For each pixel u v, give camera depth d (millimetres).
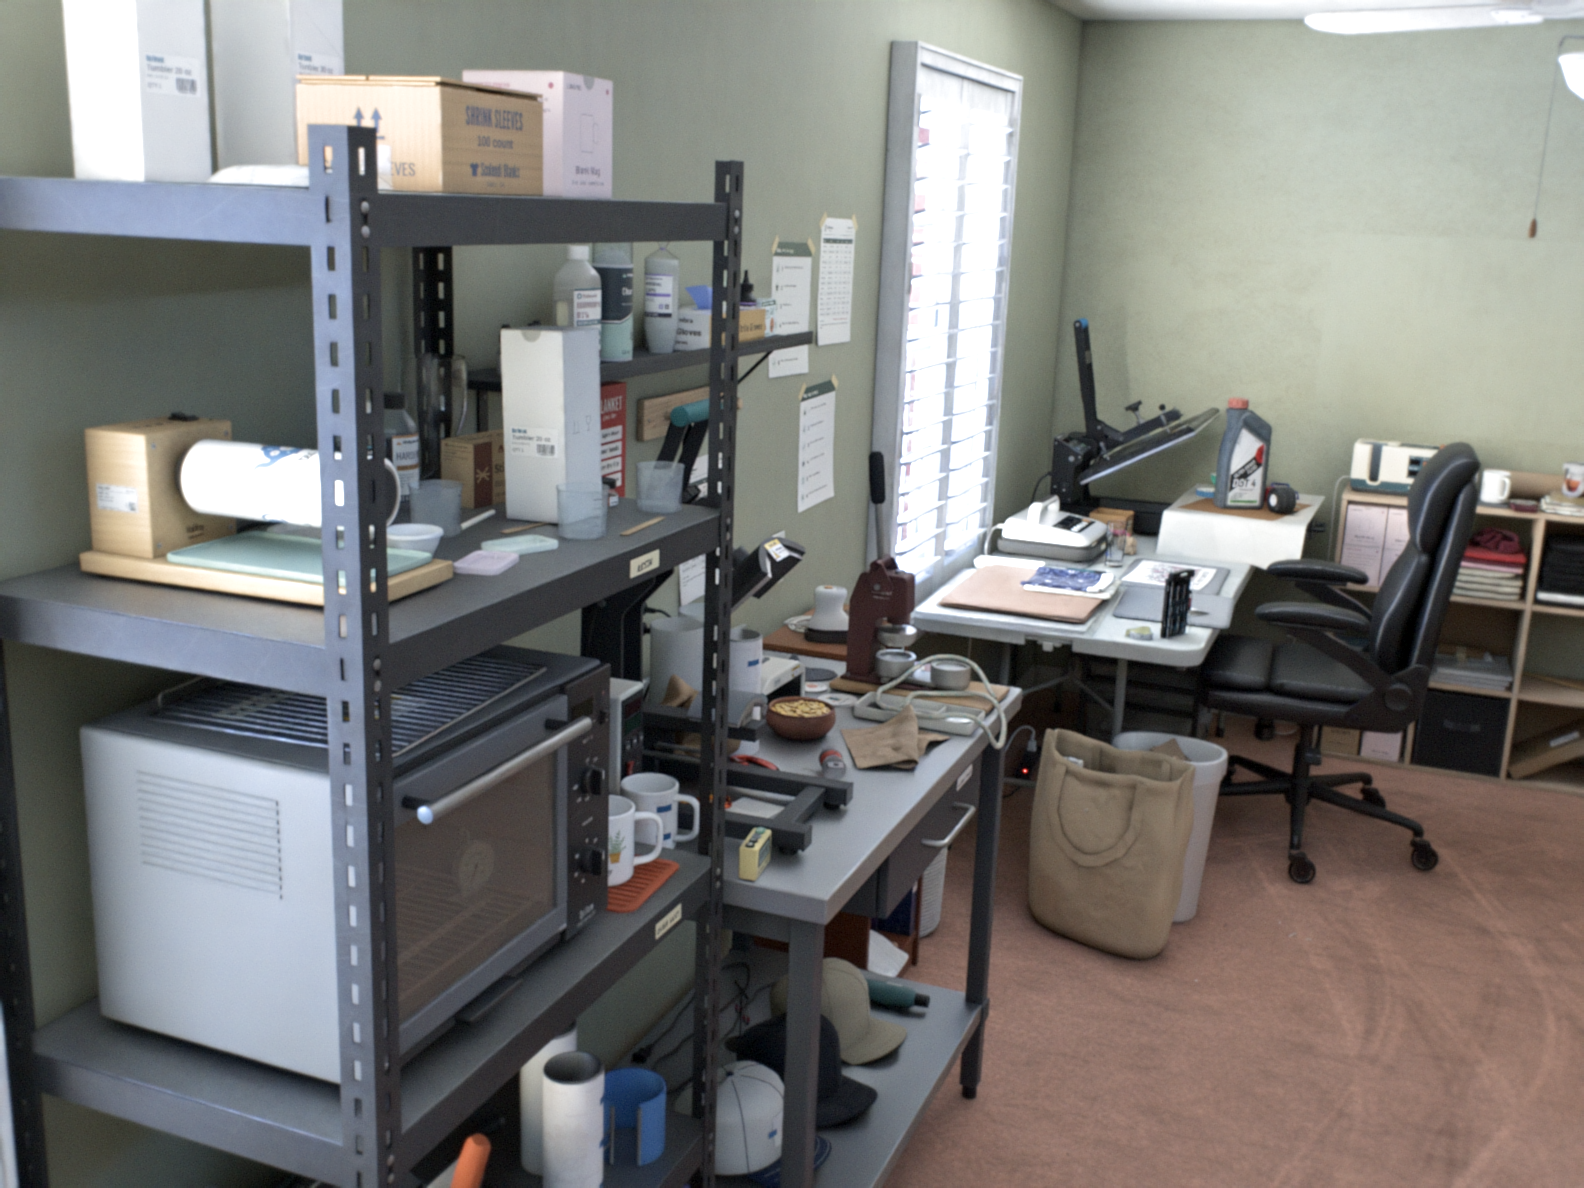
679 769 2488
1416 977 3850
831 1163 2642
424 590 1548
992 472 4888
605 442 2585
